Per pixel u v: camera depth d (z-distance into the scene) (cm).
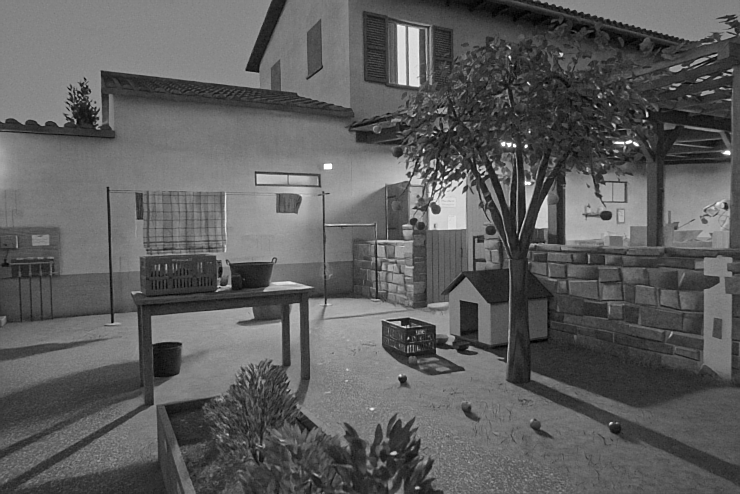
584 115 323.1
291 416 203.5
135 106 765.6
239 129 838.5
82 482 245.0
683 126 657.3
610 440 282.8
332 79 998.0
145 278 362.2
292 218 884.4
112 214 754.7
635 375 403.8
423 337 478.3
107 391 385.5
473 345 515.5
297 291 397.8
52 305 711.3
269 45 1353.7
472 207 1057.3
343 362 458.1
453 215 1043.9
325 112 891.3
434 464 257.6
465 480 240.8
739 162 392.8
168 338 574.3
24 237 702.3
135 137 766.6
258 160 854.3
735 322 373.0
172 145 791.1
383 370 430.0
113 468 259.1
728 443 276.4
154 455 273.4
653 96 559.6
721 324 381.1
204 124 812.5
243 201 844.3
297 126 884.8
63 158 724.1
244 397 192.9
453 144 420.6
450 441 285.0
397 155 335.9
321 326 630.4
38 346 544.4
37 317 714.1
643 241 717.8
